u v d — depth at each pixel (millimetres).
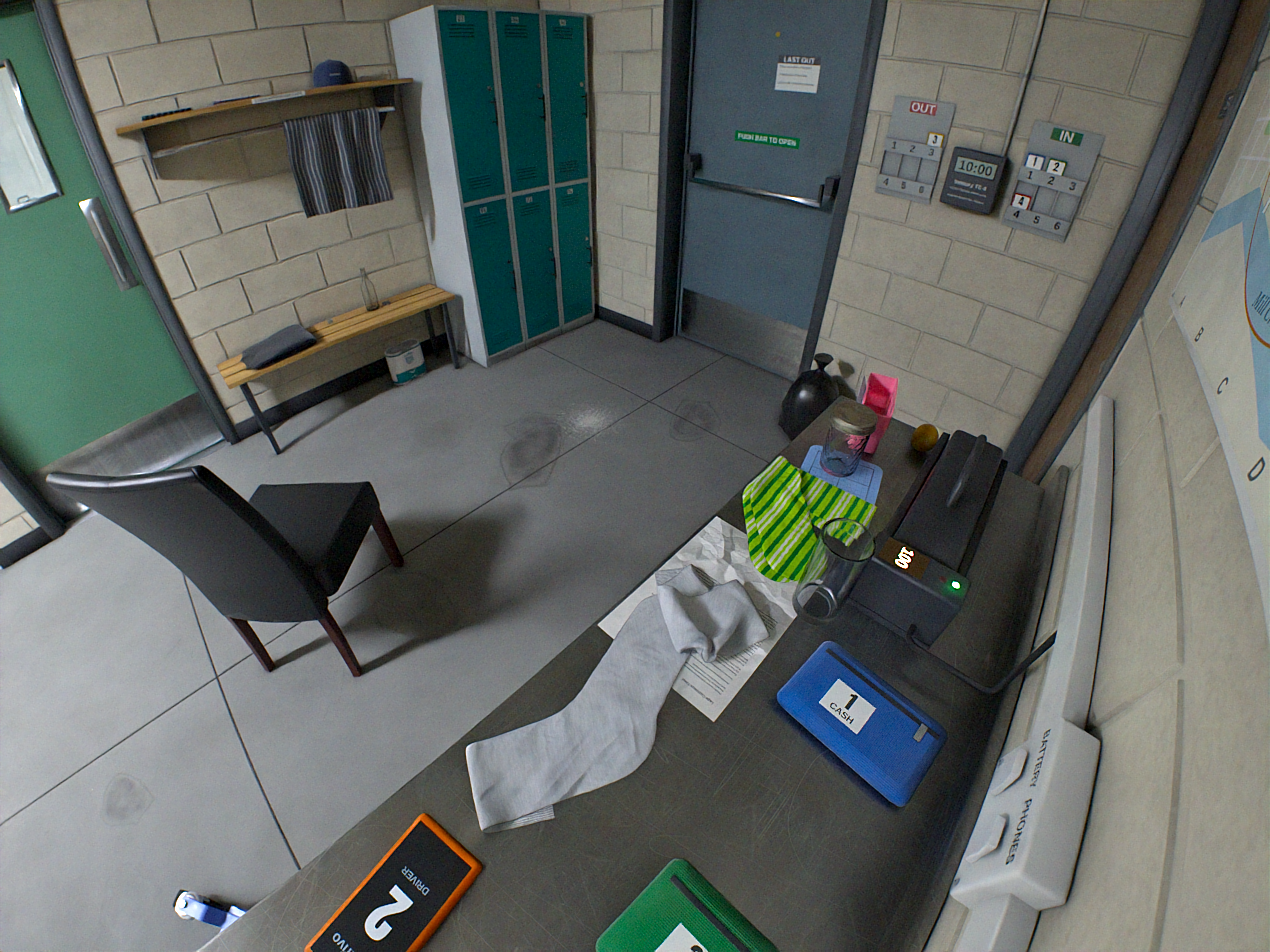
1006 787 291
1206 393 325
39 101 1196
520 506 2017
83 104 1275
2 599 1532
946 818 396
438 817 428
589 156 2675
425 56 1887
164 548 1018
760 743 486
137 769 1144
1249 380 260
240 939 328
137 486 774
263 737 1268
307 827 1100
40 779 1063
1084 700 308
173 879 951
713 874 395
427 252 2701
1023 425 1723
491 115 2143
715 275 2774
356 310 2508
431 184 2351
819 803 438
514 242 2602
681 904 361
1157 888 151
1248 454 233
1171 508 331
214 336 2057
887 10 1439
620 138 2533
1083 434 750
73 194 1428
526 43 2067
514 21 1967
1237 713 164
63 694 1278
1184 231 570
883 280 1990
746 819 430
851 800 438
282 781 1181
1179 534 305
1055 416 1557
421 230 2609
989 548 680
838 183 2016
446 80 1909
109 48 1249
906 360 2090
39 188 3176
